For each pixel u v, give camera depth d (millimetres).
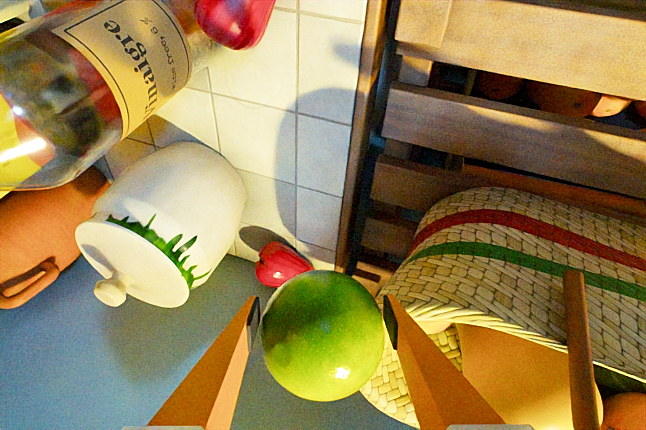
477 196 410
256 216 566
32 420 482
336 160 449
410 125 411
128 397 503
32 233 517
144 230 410
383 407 423
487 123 381
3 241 499
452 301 282
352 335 205
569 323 268
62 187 565
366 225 529
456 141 405
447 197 438
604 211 413
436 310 284
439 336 473
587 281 315
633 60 309
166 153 474
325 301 210
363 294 224
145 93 322
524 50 330
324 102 405
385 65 752
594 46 312
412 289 315
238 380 178
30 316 574
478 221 365
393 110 407
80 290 606
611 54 311
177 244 424
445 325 361
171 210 424
